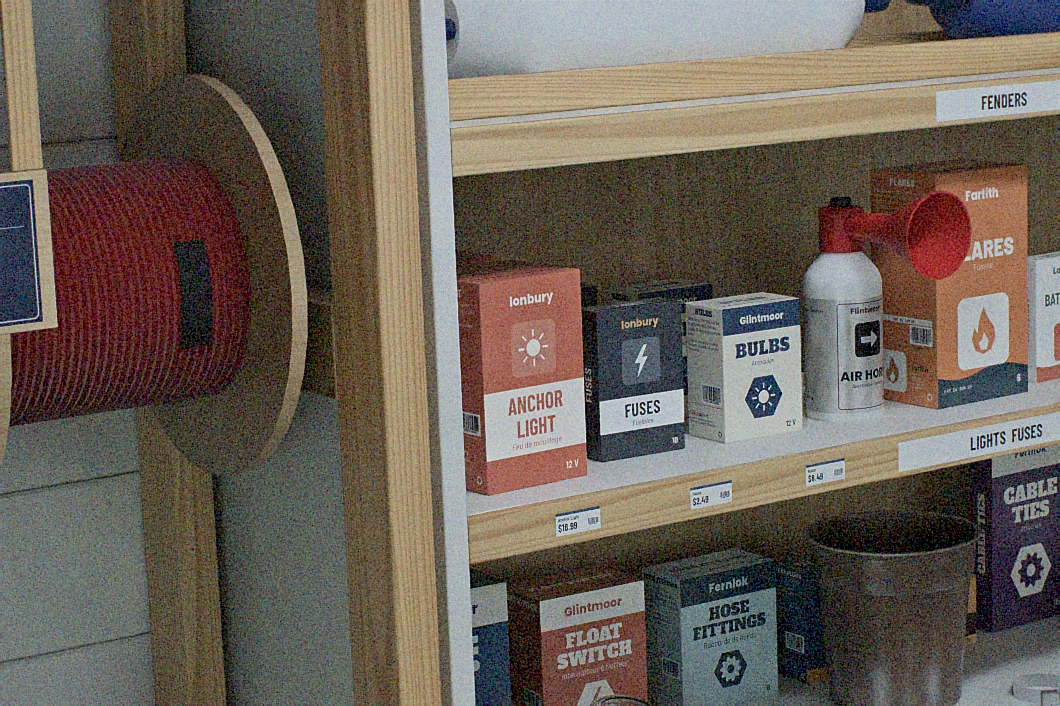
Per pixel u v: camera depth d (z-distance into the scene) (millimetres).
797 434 2035
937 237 2019
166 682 2088
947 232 2015
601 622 2199
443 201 1745
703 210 2362
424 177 1740
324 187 1864
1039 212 2608
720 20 1940
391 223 1700
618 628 2210
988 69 2095
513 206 2242
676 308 1975
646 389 1970
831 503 2496
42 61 1993
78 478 2054
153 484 2059
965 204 2101
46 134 2002
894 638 2229
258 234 1764
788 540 2470
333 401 1894
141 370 1760
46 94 1998
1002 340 2146
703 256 2369
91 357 1730
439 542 1787
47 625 2054
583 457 1910
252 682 2076
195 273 1757
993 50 2096
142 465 2073
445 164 1742
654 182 2326
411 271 1714
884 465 2005
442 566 1788
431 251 1746
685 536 2397
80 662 2075
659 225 2335
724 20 1942
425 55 1723
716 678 2287
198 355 1781
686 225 2353
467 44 1854
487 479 1857
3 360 1622
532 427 1877
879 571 2212
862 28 2444
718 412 2011
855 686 2258
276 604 2020
